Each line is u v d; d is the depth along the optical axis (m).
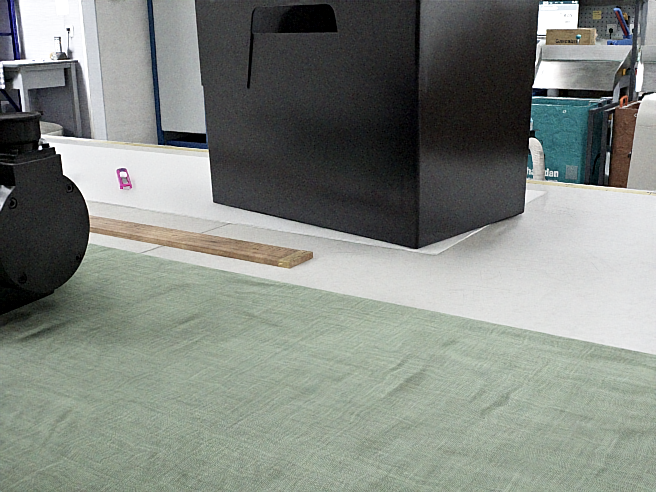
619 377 0.457
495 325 0.540
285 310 0.576
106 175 1.108
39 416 0.425
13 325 0.556
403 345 0.510
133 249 0.745
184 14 4.770
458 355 0.493
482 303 0.585
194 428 0.410
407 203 0.712
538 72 4.945
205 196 0.958
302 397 0.442
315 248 0.736
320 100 0.759
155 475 0.367
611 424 0.404
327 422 0.414
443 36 0.683
